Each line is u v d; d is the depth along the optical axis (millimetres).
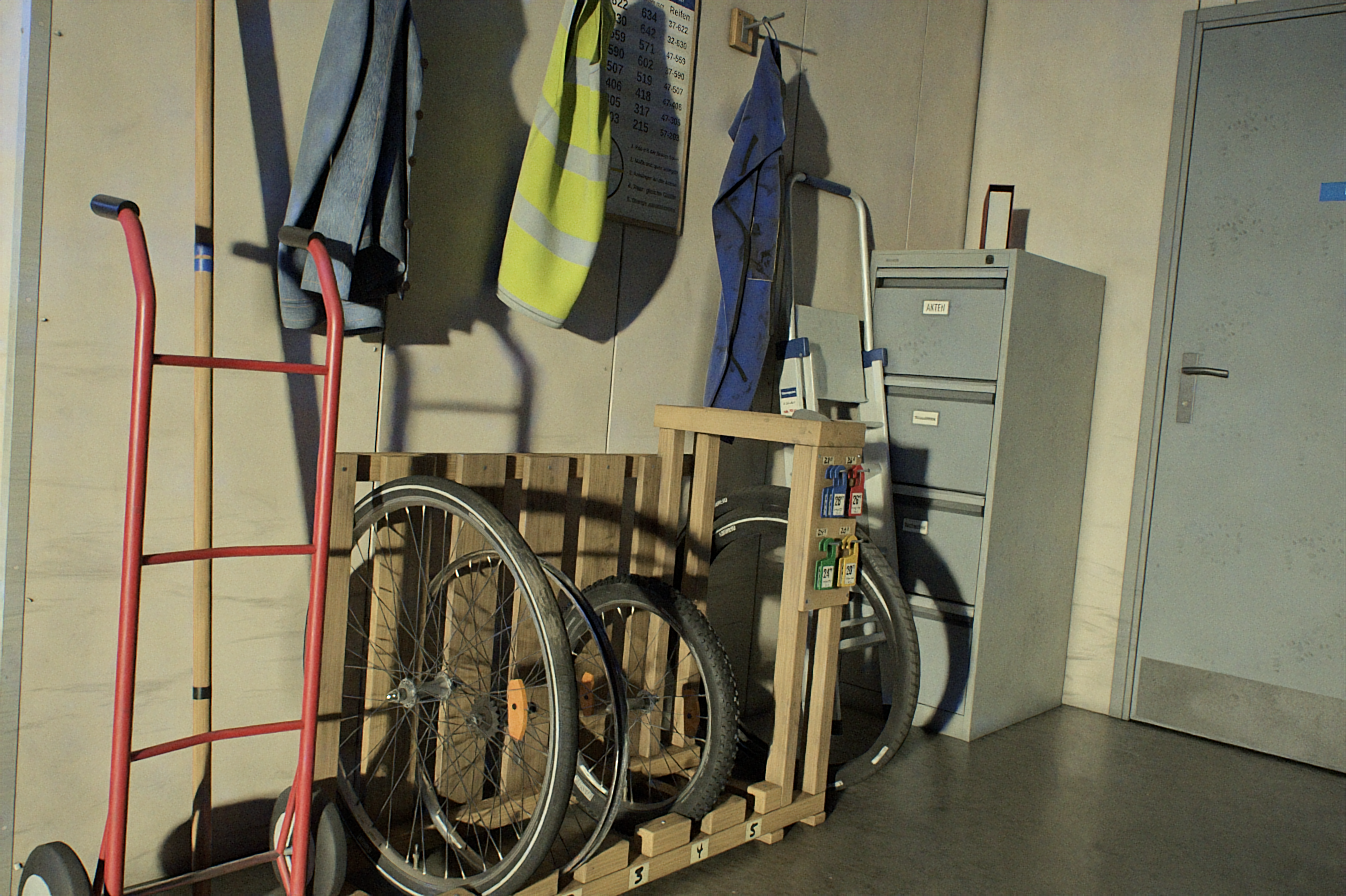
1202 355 3326
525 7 2352
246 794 2061
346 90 1868
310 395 2075
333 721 1978
